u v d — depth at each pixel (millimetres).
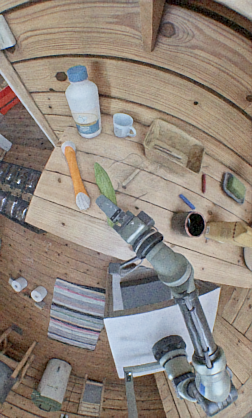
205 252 385
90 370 1031
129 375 296
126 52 154
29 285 1083
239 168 361
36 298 967
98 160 396
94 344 1051
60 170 395
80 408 559
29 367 897
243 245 254
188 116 284
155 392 883
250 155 273
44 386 594
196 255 385
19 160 1132
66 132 400
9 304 1070
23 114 1158
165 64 158
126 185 393
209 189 394
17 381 582
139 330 416
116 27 99
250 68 77
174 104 265
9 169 989
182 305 167
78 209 390
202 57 109
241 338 363
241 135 234
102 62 191
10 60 166
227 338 448
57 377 746
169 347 367
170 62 149
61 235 387
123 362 406
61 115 462
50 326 1059
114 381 1019
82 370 1030
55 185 393
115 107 357
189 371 236
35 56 169
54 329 1057
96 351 1051
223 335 488
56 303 1072
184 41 94
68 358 1041
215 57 97
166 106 284
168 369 273
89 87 210
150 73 195
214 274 382
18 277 1085
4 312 1063
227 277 381
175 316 418
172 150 394
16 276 1085
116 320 418
